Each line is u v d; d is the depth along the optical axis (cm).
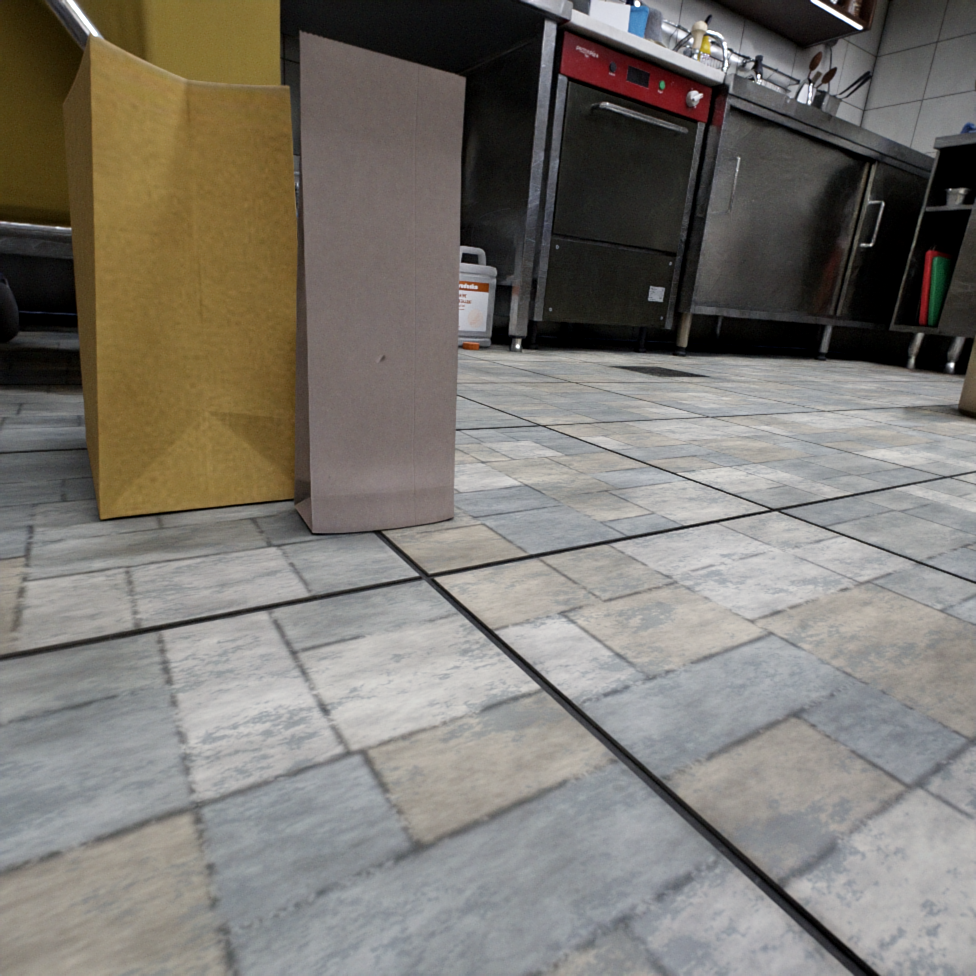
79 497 42.2
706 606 34.6
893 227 260.3
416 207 38.3
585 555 40.0
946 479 69.8
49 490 43.0
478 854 18.1
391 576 34.8
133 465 39.0
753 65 270.9
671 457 68.5
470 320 177.9
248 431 42.7
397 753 21.7
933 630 34.1
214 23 70.0
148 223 36.7
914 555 45.3
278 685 24.7
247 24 80.9
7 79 57.0
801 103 206.8
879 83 326.2
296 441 41.6
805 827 20.1
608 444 72.1
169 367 39.3
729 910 17.1
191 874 16.7
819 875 18.4
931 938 16.8
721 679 27.8
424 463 42.0
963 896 18.1
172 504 40.7
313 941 15.3
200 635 27.6
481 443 67.3
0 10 55.4
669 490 56.0
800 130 211.3
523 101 176.9
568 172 173.4
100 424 37.0
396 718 23.4
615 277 194.1
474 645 28.7
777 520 50.4
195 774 20.0
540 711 24.6
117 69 33.6
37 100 57.6
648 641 30.4
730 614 33.9
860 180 242.3
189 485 41.1
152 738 21.4
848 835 19.9
